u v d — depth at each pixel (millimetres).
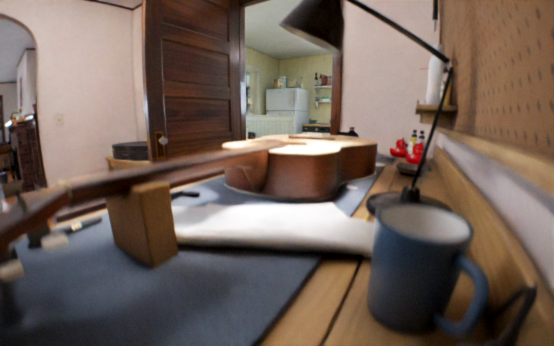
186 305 215
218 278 258
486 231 258
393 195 491
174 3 1367
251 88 5097
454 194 492
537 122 147
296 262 291
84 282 230
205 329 189
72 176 2278
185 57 1520
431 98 641
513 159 181
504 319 154
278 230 335
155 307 209
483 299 130
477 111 346
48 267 243
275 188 516
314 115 5467
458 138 457
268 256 304
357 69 1512
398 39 1349
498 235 218
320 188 502
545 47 122
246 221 402
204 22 1591
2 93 4447
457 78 544
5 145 4435
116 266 267
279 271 273
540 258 171
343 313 217
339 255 311
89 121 2368
